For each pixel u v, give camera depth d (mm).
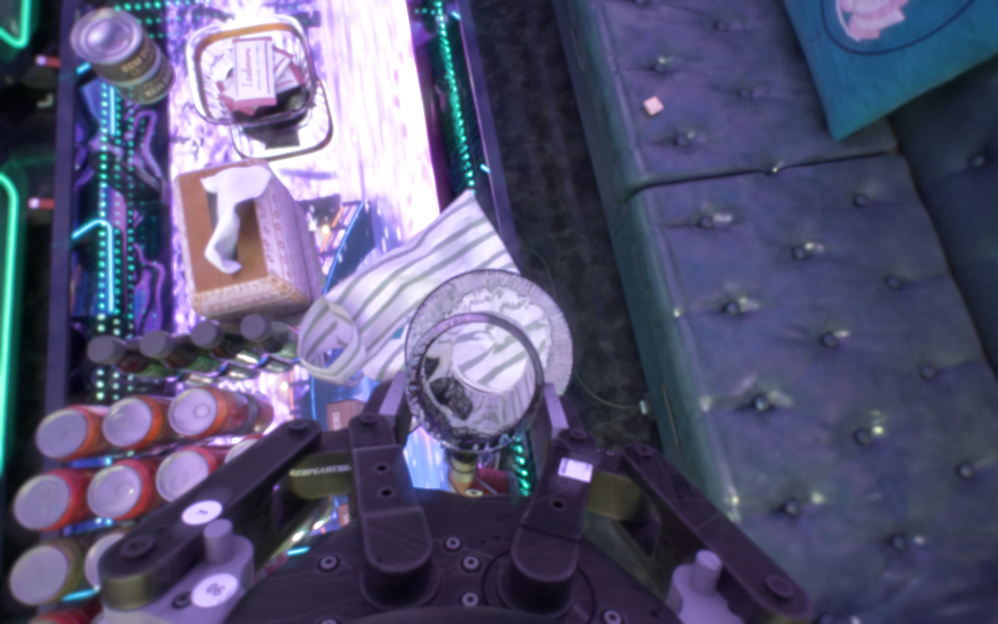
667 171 1002
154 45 794
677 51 1088
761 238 980
